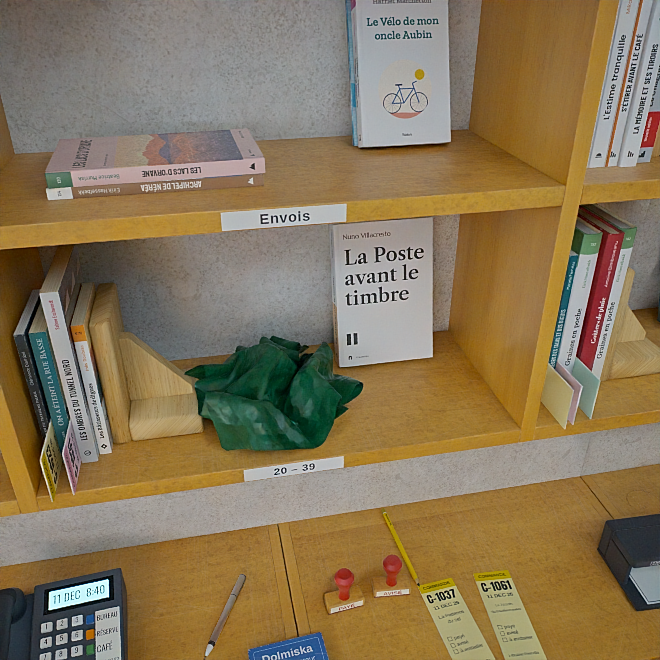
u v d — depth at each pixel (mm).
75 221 579
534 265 741
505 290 820
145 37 748
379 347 933
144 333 932
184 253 885
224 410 766
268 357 814
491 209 656
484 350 903
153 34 748
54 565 1093
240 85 794
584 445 1233
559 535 1145
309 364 835
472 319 934
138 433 792
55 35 729
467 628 985
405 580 1040
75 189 627
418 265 908
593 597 1033
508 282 810
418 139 780
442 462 1179
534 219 730
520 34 718
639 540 1034
